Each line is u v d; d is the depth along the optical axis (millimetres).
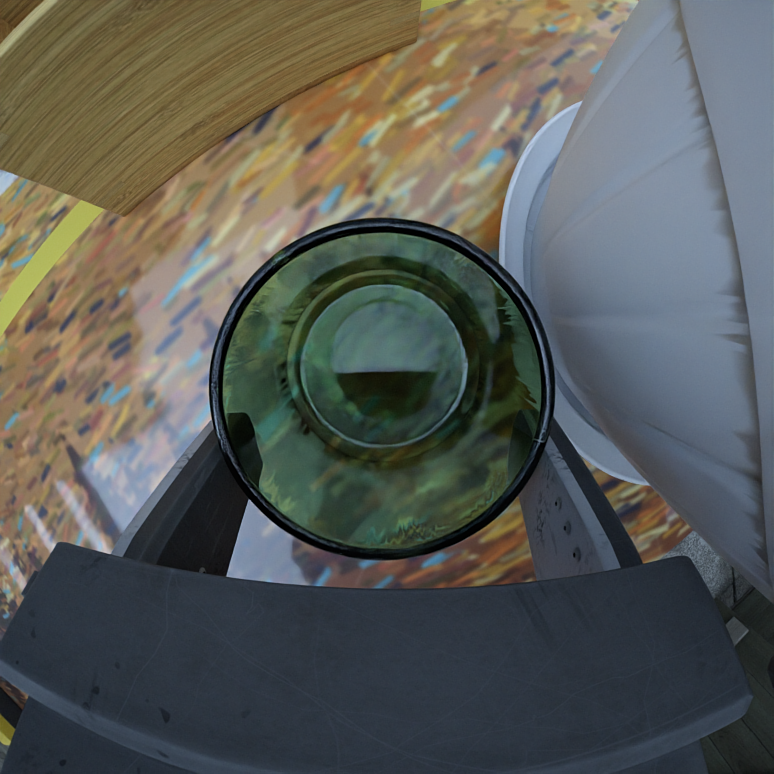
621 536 56
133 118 105
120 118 100
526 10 142
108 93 85
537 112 154
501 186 160
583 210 77
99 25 57
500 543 184
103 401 173
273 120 155
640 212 51
